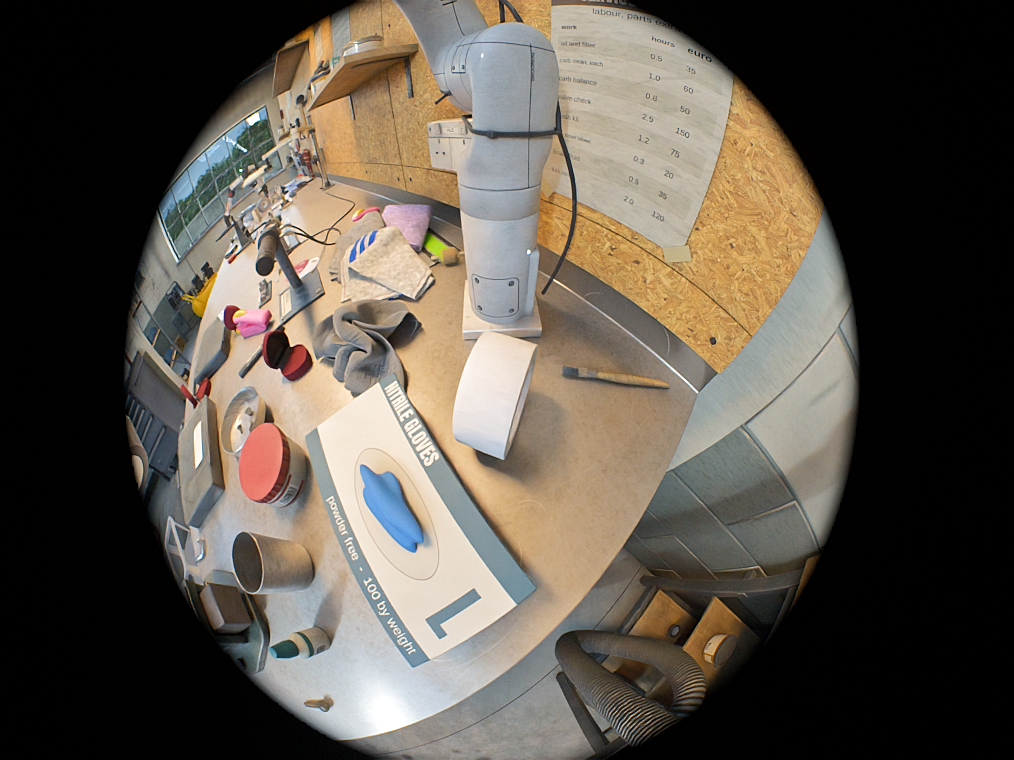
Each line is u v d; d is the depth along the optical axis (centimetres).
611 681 21.6
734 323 19.1
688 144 12.6
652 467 24.8
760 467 24.0
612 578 83.1
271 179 214.6
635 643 38.5
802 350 13.1
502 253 25.4
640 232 23.4
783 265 10.8
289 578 14.8
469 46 9.1
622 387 30.5
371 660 14.2
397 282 39.0
